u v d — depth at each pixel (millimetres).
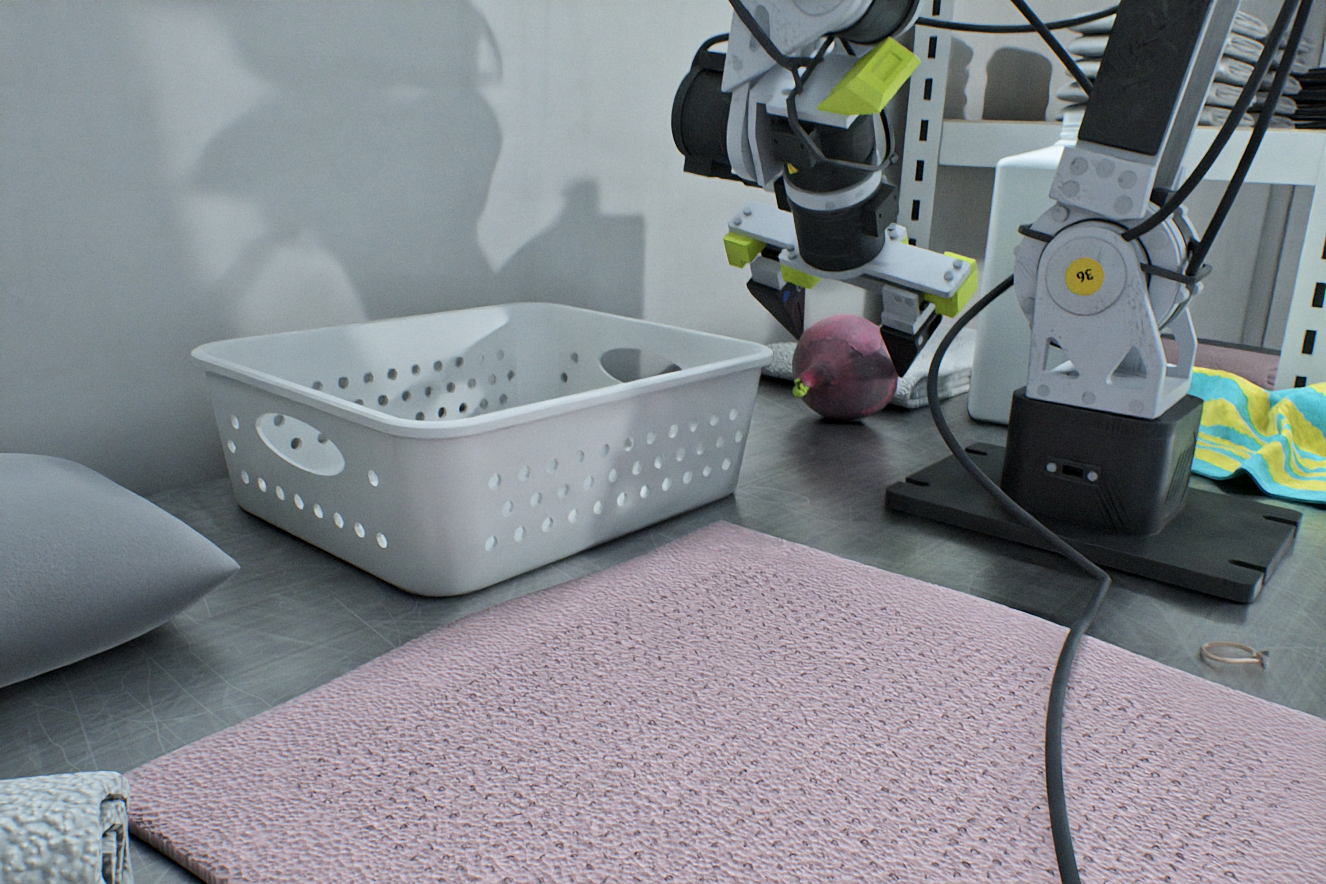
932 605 440
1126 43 478
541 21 700
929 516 552
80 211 513
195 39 536
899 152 1084
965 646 408
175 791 302
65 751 327
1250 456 627
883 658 397
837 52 628
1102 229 494
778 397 792
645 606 431
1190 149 884
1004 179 699
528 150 715
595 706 357
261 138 573
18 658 351
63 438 529
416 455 411
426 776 316
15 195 490
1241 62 996
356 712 344
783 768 327
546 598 433
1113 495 514
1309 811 314
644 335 625
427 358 622
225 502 539
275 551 481
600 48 744
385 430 407
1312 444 670
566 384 671
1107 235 493
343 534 462
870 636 414
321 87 593
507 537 449
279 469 485
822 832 297
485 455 424
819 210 616
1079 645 410
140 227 535
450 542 428
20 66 481
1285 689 394
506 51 683
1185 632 437
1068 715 363
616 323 639
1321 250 835
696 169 651
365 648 397
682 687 371
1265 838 301
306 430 568
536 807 303
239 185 569
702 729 346
